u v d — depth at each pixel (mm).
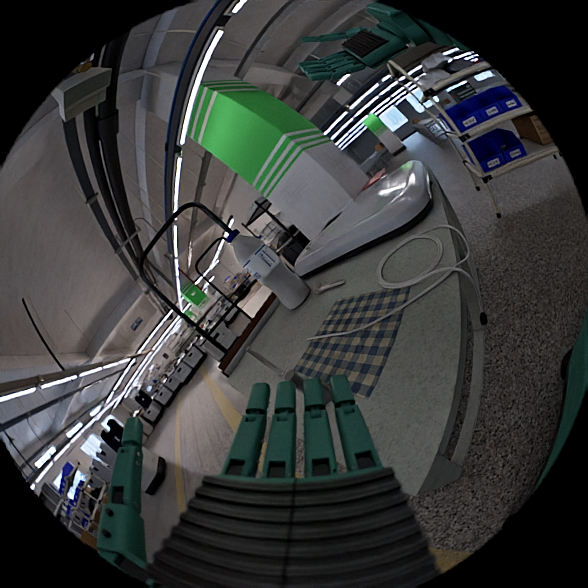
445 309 170
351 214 543
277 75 2293
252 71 1831
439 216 277
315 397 116
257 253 498
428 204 308
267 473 62
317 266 615
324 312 410
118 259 4667
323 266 597
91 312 4628
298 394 279
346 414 96
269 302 737
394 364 186
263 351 521
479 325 404
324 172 1303
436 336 161
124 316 6726
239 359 624
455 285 173
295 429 95
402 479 87
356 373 222
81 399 6329
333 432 180
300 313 512
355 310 321
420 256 265
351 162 1583
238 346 638
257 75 2026
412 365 165
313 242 713
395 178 463
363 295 333
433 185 369
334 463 64
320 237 668
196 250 12397
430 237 263
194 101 1058
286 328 513
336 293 428
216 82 965
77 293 3353
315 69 127
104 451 1770
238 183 7370
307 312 481
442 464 96
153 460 1655
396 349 198
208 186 6577
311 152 1261
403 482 84
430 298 199
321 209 1612
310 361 320
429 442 96
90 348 5424
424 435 104
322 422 93
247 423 99
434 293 198
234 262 13144
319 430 87
